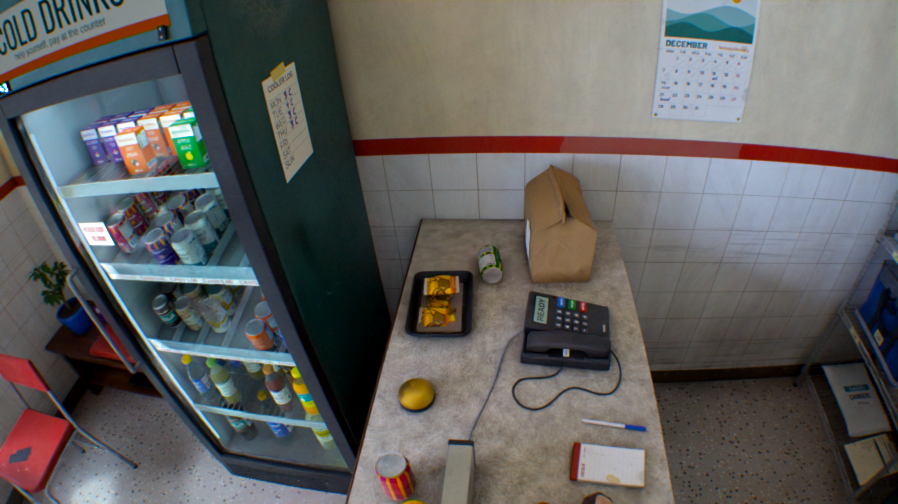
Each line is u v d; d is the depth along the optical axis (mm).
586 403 1008
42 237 1977
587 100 1310
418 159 1504
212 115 748
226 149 790
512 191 1539
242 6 785
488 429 981
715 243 1561
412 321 1245
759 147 1308
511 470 898
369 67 1324
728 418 1875
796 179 1350
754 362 1942
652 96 1271
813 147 1267
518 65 1272
